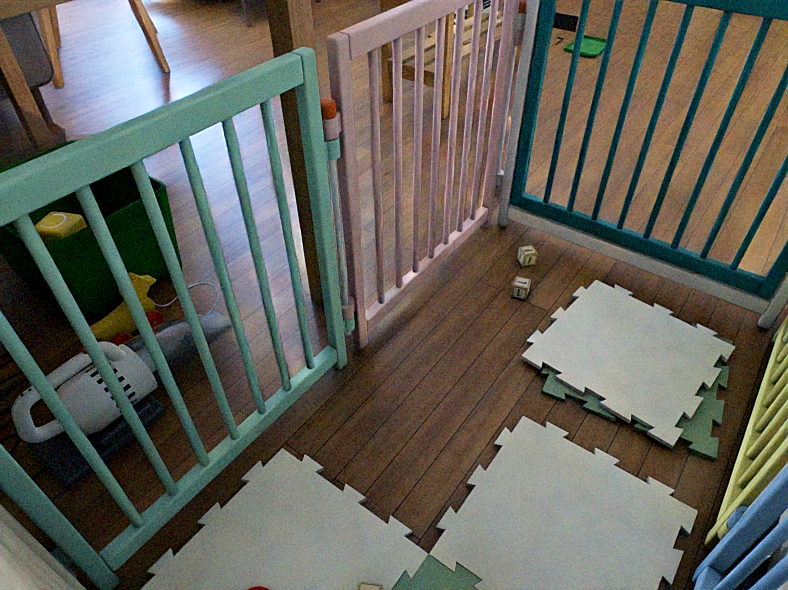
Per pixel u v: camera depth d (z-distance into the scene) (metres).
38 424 1.006
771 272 1.092
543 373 1.071
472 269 1.311
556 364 1.073
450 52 1.747
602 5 2.793
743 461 0.869
